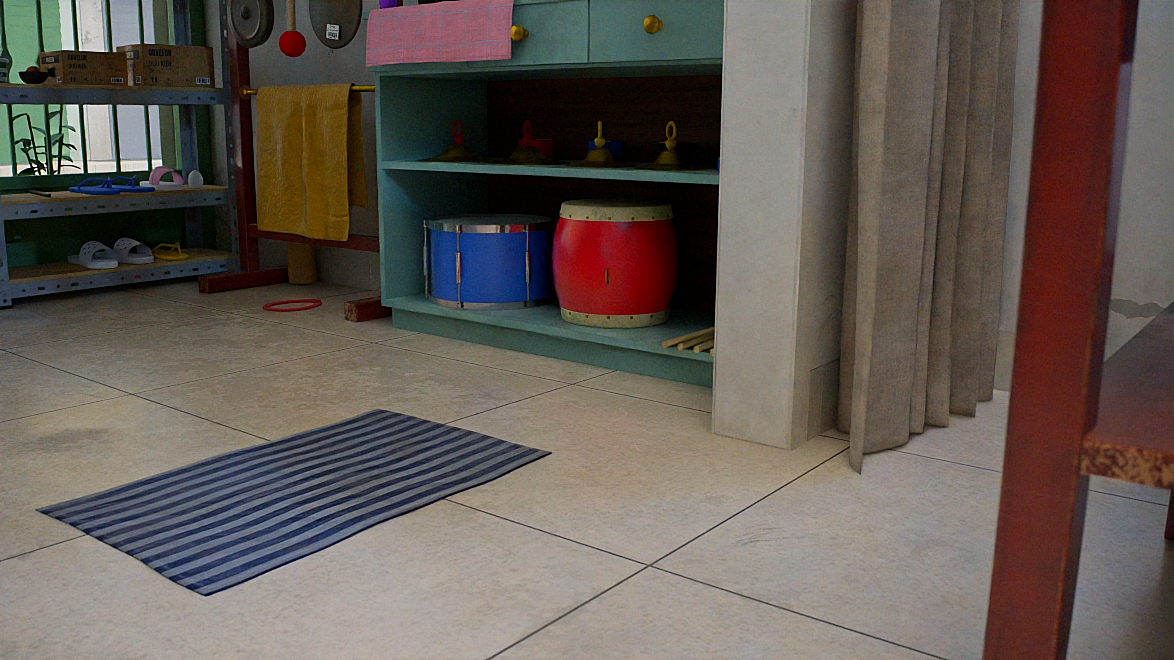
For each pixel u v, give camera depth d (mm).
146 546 1213
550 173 2117
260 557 1188
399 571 1164
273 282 3204
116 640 995
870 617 1061
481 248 2338
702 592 1119
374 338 2420
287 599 1091
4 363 2137
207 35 3458
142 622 1033
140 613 1052
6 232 3060
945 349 1695
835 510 1359
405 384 1998
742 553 1222
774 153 1542
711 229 2329
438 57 2194
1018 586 554
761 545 1245
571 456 1575
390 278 2506
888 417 1588
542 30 2046
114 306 2813
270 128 2954
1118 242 1810
